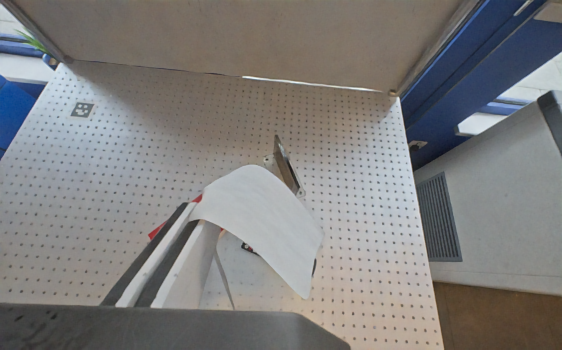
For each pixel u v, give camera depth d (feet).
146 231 1.870
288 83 2.595
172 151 2.167
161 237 0.279
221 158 2.173
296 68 2.435
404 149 2.362
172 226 0.301
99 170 2.046
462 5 1.720
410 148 4.126
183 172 2.092
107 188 1.987
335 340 0.172
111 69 2.502
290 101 2.496
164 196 1.993
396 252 1.940
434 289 4.209
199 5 1.893
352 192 2.127
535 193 2.483
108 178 2.022
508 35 2.175
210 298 1.715
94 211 1.904
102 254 1.782
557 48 2.229
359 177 2.192
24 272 1.700
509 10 1.983
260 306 1.750
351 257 1.899
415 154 4.429
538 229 2.417
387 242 1.968
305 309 1.729
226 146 2.238
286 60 2.350
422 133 3.762
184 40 2.195
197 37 2.169
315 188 2.118
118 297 0.204
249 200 0.455
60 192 1.947
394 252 1.968
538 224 2.423
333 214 2.032
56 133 2.159
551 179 2.355
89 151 2.110
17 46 3.290
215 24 2.026
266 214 0.452
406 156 2.321
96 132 2.191
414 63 2.272
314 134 2.353
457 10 1.763
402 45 2.092
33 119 2.200
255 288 1.761
